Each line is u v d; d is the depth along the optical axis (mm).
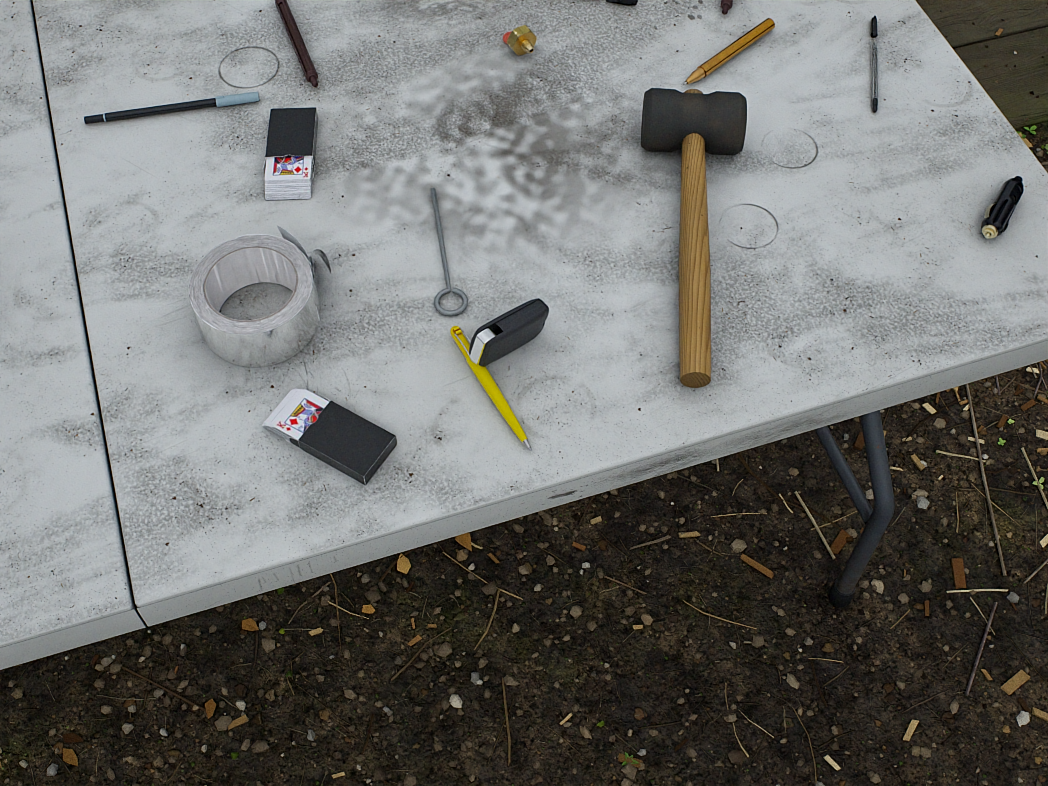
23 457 1025
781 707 1672
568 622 1738
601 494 1851
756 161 1211
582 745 1641
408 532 1002
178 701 1674
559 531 1816
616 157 1213
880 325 1102
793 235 1159
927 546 1806
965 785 1613
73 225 1163
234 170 1202
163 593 959
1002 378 1964
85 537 984
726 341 1092
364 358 1081
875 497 1524
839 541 1805
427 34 1310
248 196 1183
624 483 1057
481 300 1116
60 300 1114
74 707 1668
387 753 1635
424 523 999
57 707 1668
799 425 1076
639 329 1099
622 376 1071
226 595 988
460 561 1788
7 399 1056
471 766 1625
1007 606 1754
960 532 1818
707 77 1275
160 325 1099
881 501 1519
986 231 1147
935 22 2428
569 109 1249
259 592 1002
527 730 1653
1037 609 1751
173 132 1230
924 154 1218
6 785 1608
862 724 1658
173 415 1048
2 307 1110
